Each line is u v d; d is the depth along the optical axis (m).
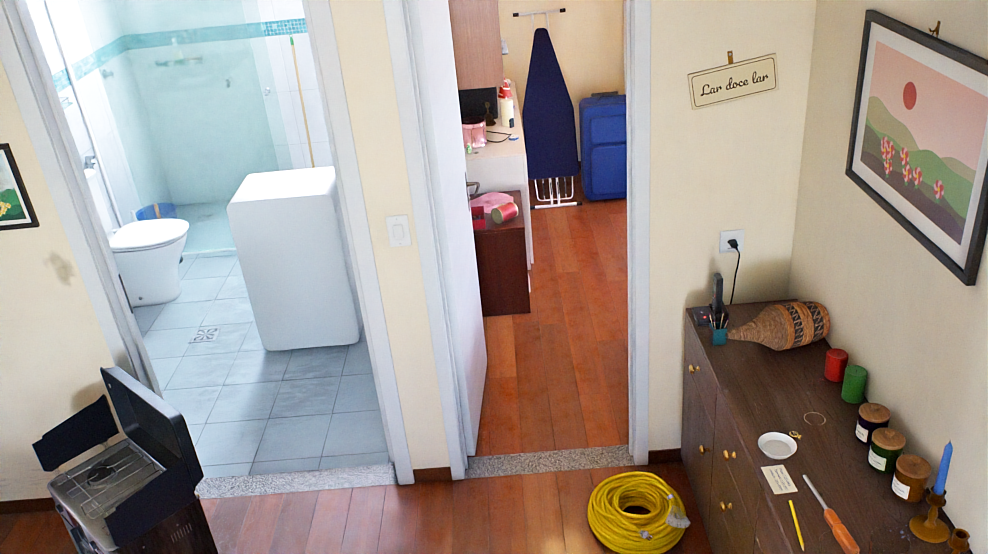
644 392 3.152
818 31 2.474
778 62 2.556
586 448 3.448
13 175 2.663
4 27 2.442
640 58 2.532
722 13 2.480
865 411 2.157
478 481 3.330
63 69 4.867
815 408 2.329
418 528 3.130
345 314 4.221
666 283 2.931
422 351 3.049
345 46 2.504
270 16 5.656
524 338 4.239
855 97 2.209
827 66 2.430
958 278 1.771
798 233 2.798
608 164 5.499
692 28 2.500
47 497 3.358
